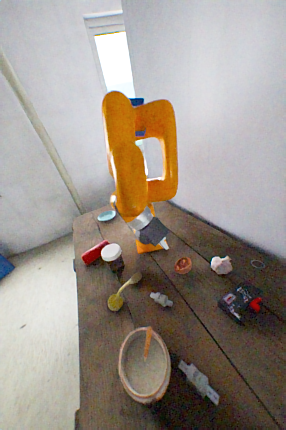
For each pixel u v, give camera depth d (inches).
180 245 23.75
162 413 11.14
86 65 59.55
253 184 19.18
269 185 17.71
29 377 36.69
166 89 26.48
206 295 16.61
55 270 64.38
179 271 18.41
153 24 24.73
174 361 12.93
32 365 38.34
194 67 20.75
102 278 21.85
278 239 19.23
